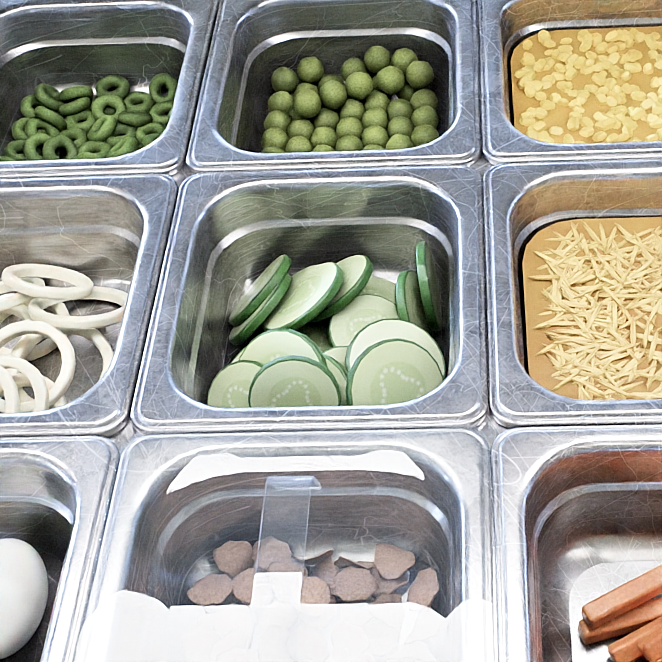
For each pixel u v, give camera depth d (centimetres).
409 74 72.0
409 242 63.2
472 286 55.4
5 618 49.2
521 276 62.3
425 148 62.1
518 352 55.0
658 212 61.8
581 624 49.8
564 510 51.1
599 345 55.9
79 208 62.3
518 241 60.8
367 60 73.2
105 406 51.9
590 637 49.5
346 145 69.8
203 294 59.5
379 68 73.3
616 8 72.3
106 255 64.3
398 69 72.3
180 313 55.8
